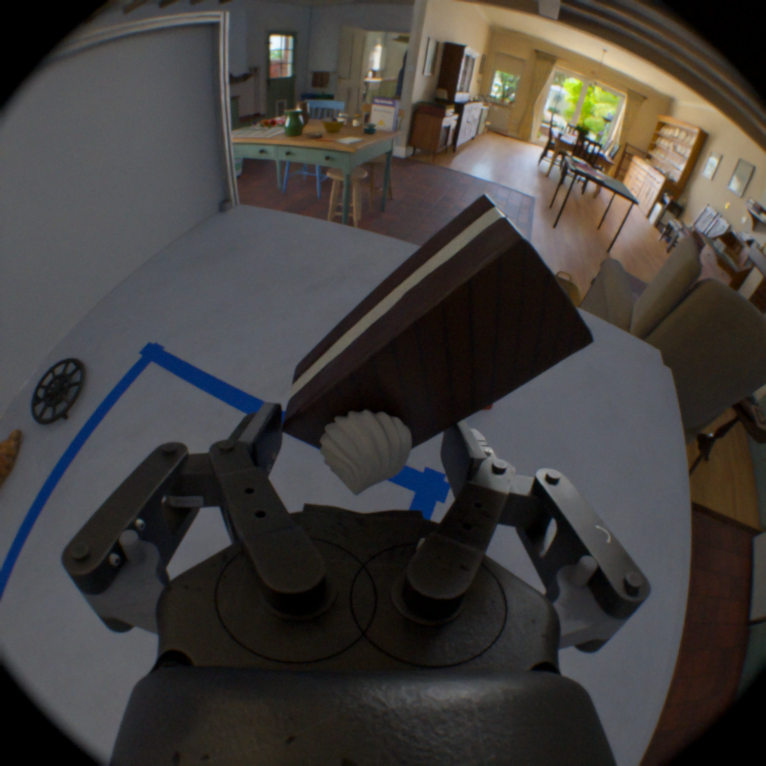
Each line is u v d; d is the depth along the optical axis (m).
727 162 2.315
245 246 0.721
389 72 6.391
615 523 0.412
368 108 2.281
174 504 0.090
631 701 0.233
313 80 4.421
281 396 0.489
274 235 0.757
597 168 4.373
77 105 0.269
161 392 0.466
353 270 0.691
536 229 2.940
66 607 0.239
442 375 0.115
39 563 0.259
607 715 0.227
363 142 1.763
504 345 0.105
